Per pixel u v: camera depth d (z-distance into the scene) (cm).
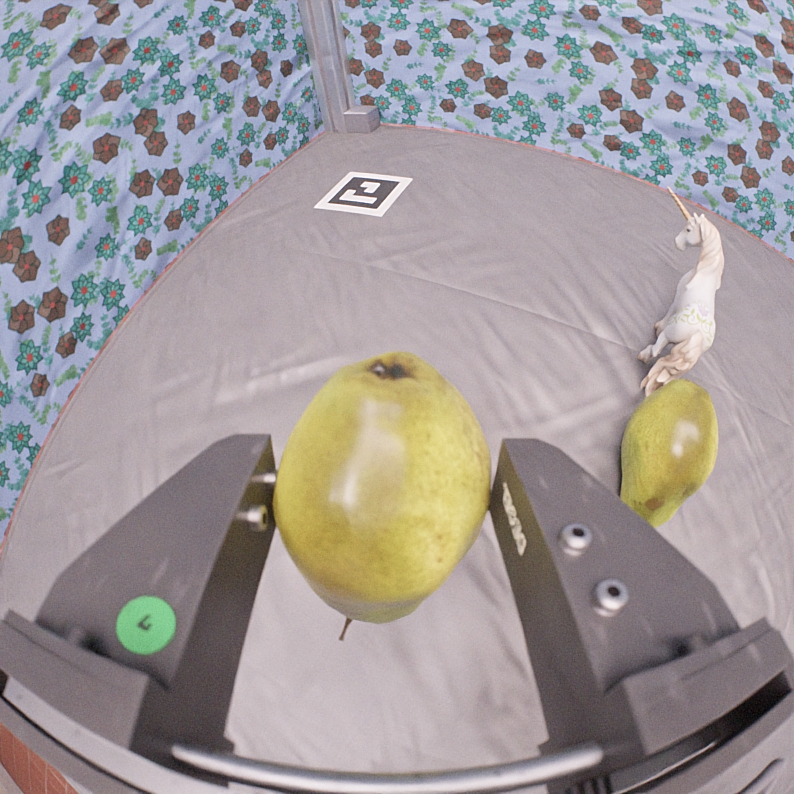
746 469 20.6
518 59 32.4
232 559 6.7
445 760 14.5
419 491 7.9
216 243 37.2
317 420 8.6
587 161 40.7
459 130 45.4
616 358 26.1
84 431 26.9
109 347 31.5
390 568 7.8
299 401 26.5
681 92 25.2
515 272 30.9
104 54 15.1
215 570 5.9
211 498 7.4
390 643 18.5
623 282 29.8
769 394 23.1
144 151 26.2
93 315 29.0
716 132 26.4
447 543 8.4
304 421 9.0
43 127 14.5
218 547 6.2
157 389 28.2
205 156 33.6
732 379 24.3
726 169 29.4
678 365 19.2
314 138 48.4
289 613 19.6
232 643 6.0
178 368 29.0
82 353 29.0
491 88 37.7
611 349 26.5
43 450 26.3
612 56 26.3
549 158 41.3
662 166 35.1
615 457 22.6
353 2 30.9
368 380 8.6
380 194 38.3
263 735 15.5
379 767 14.4
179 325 31.5
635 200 36.5
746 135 23.7
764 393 23.3
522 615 7.4
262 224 37.8
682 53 20.6
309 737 15.5
